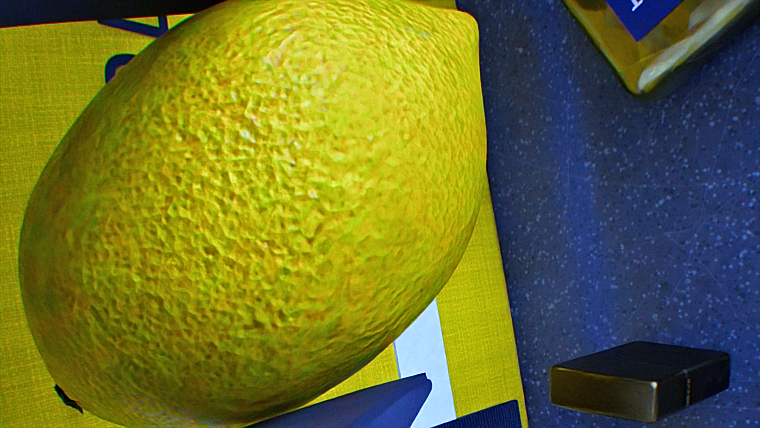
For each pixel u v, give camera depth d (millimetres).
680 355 254
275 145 90
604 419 301
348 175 93
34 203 99
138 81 94
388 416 95
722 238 250
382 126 94
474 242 301
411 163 97
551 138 286
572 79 274
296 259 94
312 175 91
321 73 91
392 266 101
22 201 184
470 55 111
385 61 94
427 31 103
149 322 94
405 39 98
